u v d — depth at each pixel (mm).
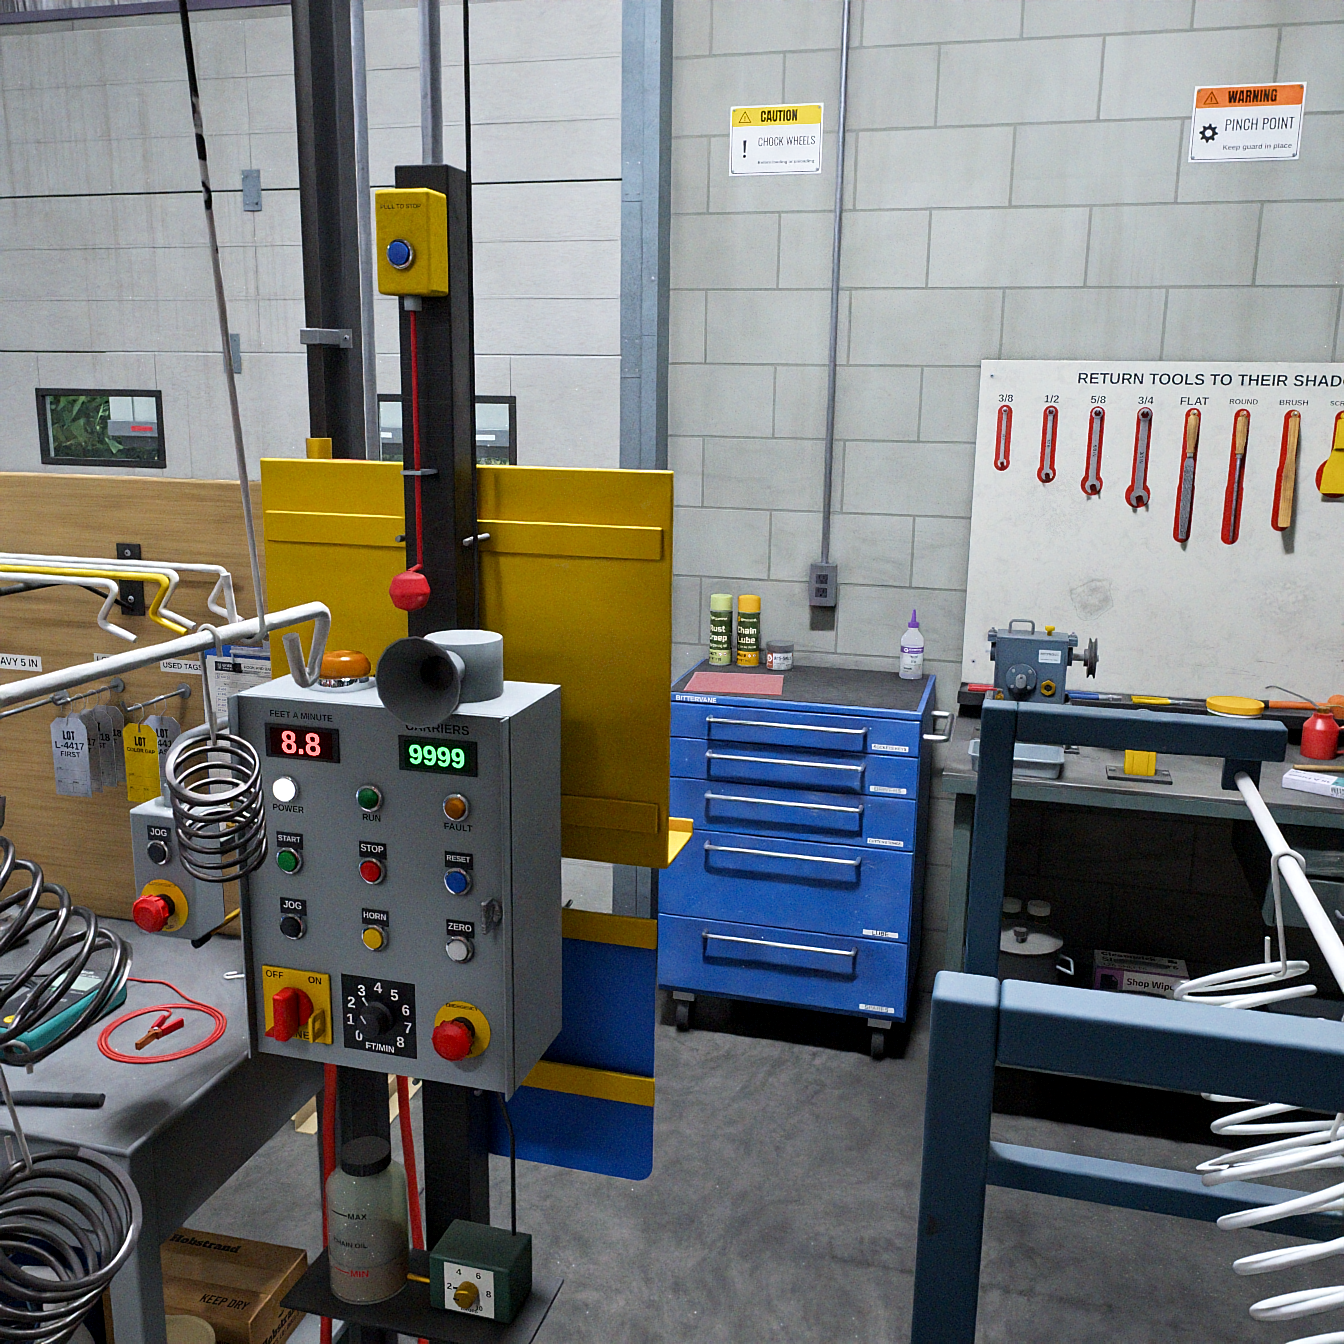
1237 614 3388
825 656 3728
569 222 3600
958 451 3514
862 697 3334
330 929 1340
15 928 628
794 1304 2532
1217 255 3249
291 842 1330
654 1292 2560
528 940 1332
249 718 1315
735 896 3428
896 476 3571
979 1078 486
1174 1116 3210
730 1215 2802
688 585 3796
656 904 3959
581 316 3645
